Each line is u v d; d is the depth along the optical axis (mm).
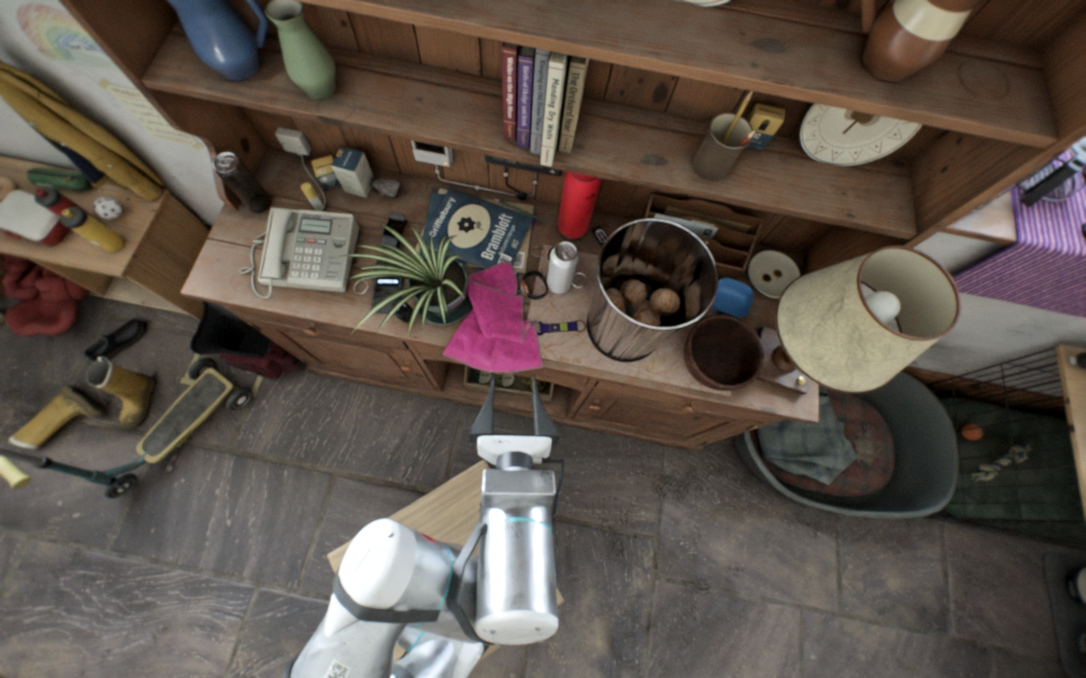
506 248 1303
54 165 1821
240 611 1747
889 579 1910
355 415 1999
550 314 1268
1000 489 1982
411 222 1336
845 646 1822
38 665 1660
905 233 946
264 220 1312
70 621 1707
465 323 1239
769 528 1947
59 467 1516
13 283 1922
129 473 1816
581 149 964
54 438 1904
